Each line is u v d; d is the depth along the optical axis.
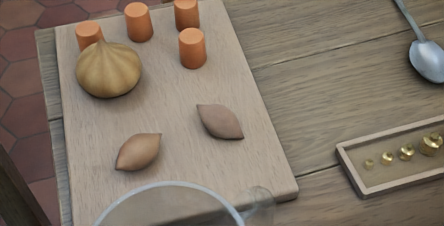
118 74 0.559
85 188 0.521
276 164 0.534
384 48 0.663
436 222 0.514
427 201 0.528
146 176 0.528
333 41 0.673
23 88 1.644
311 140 0.576
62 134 0.588
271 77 0.636
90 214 0.503
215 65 0.623
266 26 0.694
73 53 0.640
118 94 0.573
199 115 0.576
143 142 0.519
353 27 0.688
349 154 0.557
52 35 0.690
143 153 0.516
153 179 0.526
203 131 0.562
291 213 0.521
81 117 0.578
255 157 0.540
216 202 0.508
